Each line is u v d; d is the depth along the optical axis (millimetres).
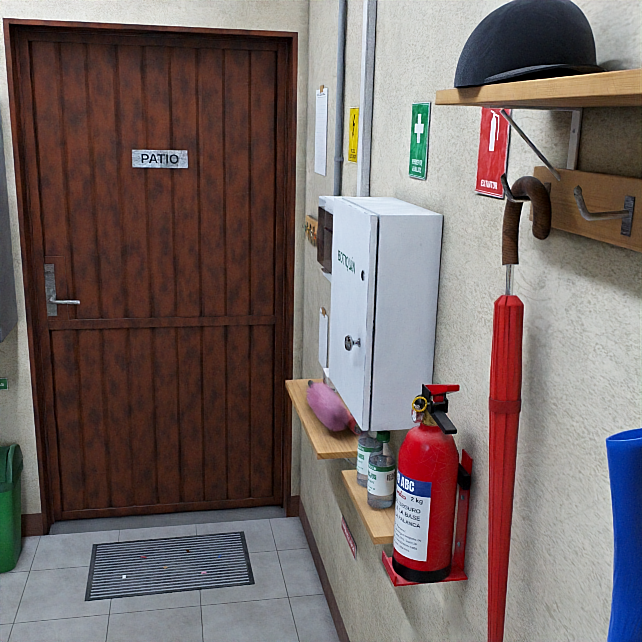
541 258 1123
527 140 1000
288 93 3079
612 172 936
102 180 3055
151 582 2957
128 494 3425
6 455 2934
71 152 3005
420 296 1557
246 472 3508
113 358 3251
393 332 1566
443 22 1497
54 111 2955
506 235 1103
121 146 3037
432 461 1352
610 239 909
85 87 2954
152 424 3361
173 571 3032
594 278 982
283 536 3312
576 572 1046
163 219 3140
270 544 3247
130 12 2805
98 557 3117
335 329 1850
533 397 1159
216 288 3257
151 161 3068
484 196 1322
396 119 1825
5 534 2951
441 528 1389
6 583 2930
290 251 3153
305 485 3289
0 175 2771
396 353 1579
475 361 1381
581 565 1033
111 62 2948
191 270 3217
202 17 2856
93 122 2992
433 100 1565
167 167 3086
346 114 2341
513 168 1207
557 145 1068
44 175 3008
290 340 3254
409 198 1741
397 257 1525
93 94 2965
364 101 2024
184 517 3453
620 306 927
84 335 3202
